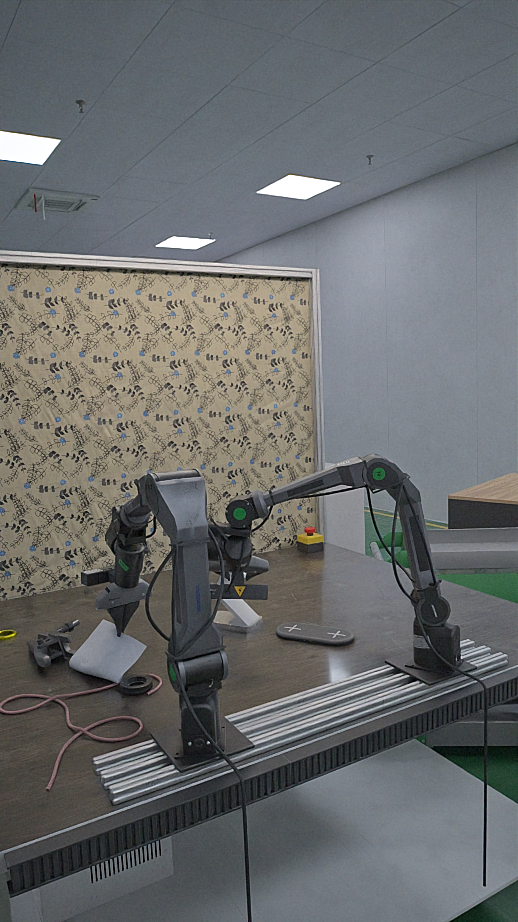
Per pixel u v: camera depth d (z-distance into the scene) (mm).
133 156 5115
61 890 1397
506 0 3165
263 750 1050
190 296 2097
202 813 955
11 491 1876
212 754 998
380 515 6664
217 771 1004
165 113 4336
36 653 1409
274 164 5444
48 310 1884
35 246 8085
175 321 2079
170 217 6998
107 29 3285
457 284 5799
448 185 5772
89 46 3441
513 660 1351
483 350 5629
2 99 4014
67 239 7796
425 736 2303
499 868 1505
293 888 1473
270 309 2246
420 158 5435
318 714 1155
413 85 4067
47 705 1240
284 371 2295
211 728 994
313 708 1148
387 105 4353
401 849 1582
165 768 983
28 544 1912
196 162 5317
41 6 3059
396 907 1406
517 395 5381
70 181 5653
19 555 1902
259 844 1622
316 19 3278
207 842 1637
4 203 6209
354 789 1827
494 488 3162
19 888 829
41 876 845
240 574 1328
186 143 4892
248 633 1563
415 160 5481
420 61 3757
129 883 1475
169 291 2060
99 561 2022
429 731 1174
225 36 3403
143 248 8480
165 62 3650
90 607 1798
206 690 1025
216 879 1510
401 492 1220
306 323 2323
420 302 6199
